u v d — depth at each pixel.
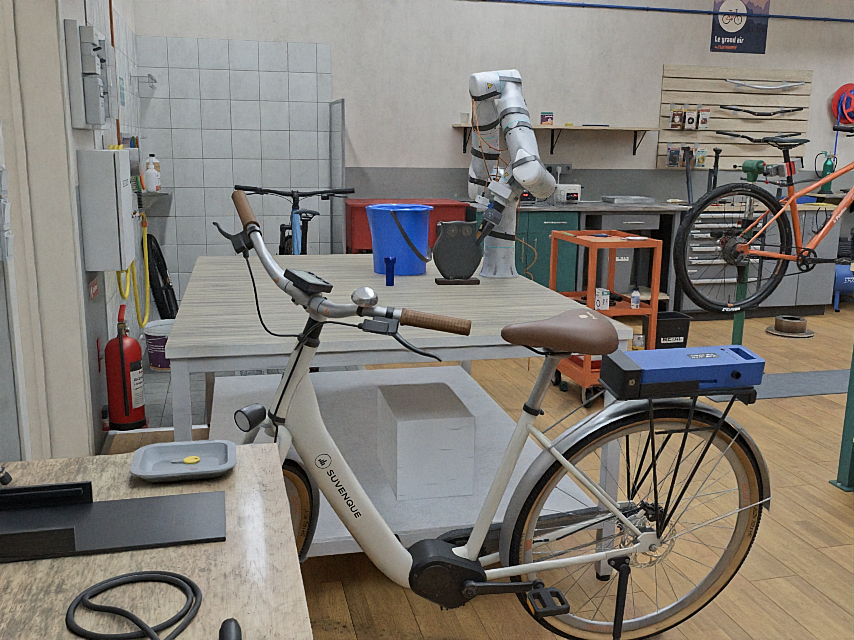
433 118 6.053
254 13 5.606
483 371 4.887
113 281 3.905
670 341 4.747
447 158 6.140
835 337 5.910
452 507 2.512
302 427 1.758
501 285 3.089
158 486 1.021
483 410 3.433
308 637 0.715
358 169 5.994
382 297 2.814
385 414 2.710
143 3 5.426
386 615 2.347
